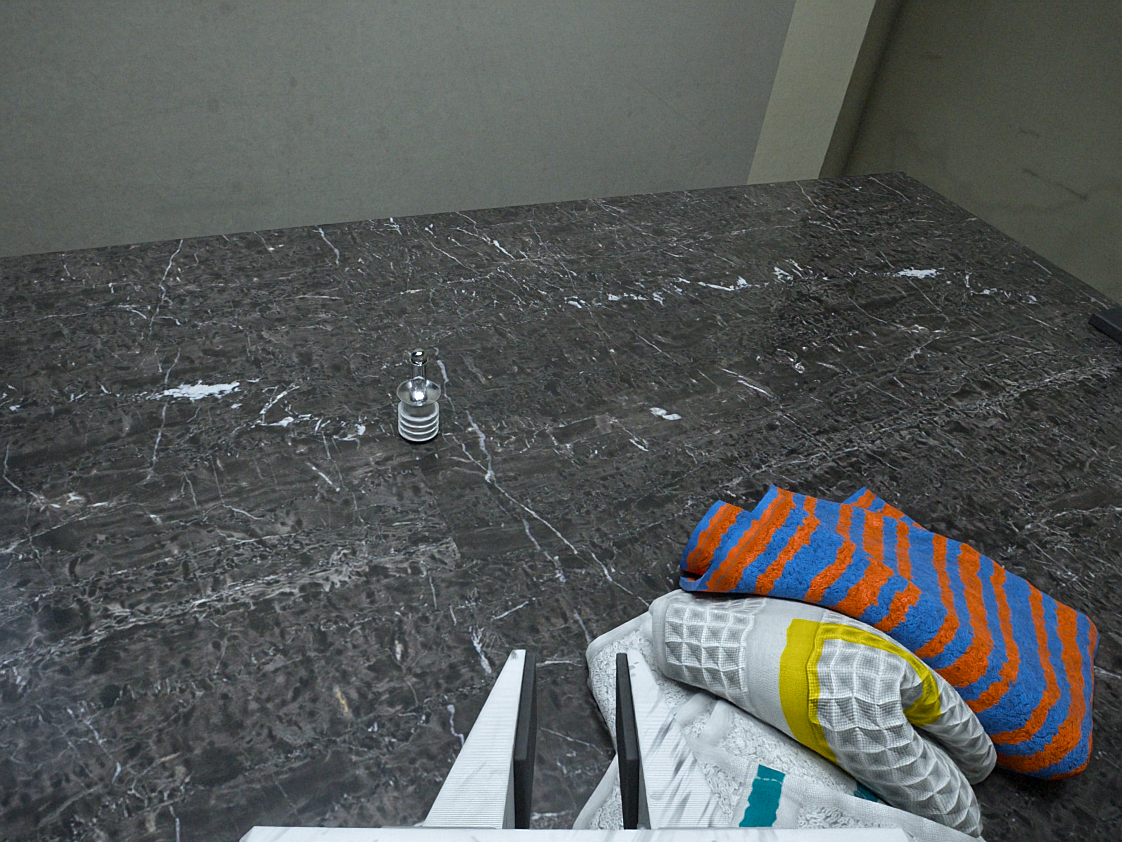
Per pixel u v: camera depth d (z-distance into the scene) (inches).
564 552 17.08
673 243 28.65
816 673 11.62
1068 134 56.84
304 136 30.69
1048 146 58.35
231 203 31.10
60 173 27.89
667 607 13.44
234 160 30.14
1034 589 16.47
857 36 38.56
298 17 28.02
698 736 12.40
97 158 28.10
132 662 13.93
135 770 12.53
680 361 23.05
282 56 28.60
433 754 13.36
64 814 11.89
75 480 16.94
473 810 4.18
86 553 15.56
